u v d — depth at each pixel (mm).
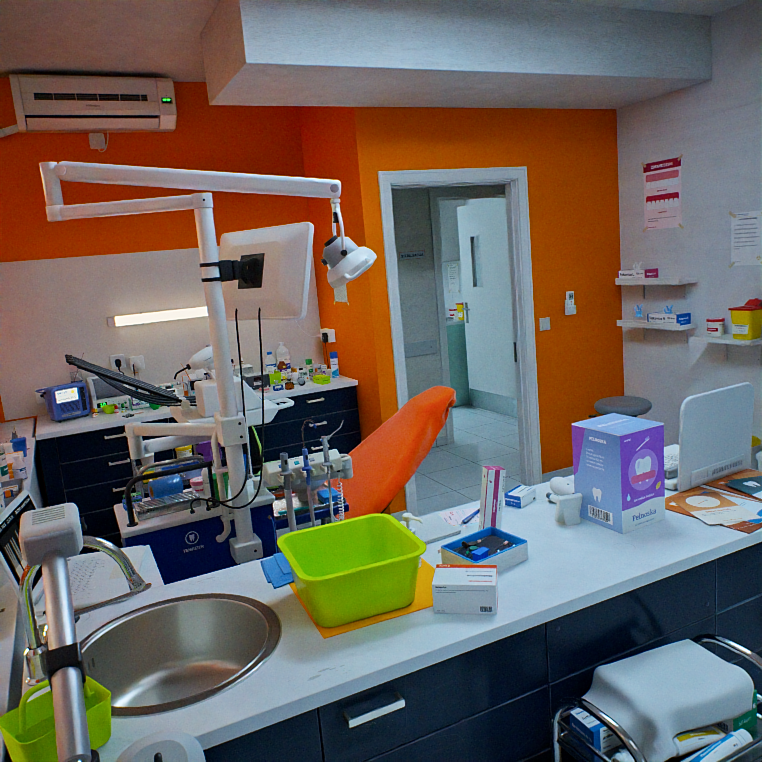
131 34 3343
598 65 3574
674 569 1551
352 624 1402
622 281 4561
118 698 1479
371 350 4088
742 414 2022
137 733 1129
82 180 2034
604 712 1383
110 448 3757
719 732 1367
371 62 3042
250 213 4515
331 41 2953
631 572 1518
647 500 1743
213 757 1144
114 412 3922
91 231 4120
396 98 3696
